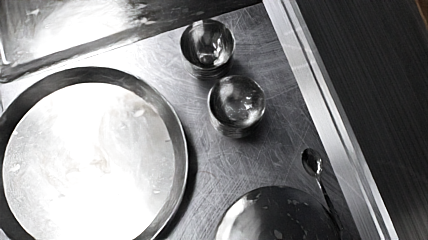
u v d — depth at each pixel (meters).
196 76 0.712
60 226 0.685
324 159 0.723
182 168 0.690
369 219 0.208
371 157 0.196
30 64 0.776
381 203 0.191
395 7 0.215
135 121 0.727
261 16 0.791
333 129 0.217
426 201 0.190
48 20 0.800
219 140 0.734
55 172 0.707
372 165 0.195
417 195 0.191
